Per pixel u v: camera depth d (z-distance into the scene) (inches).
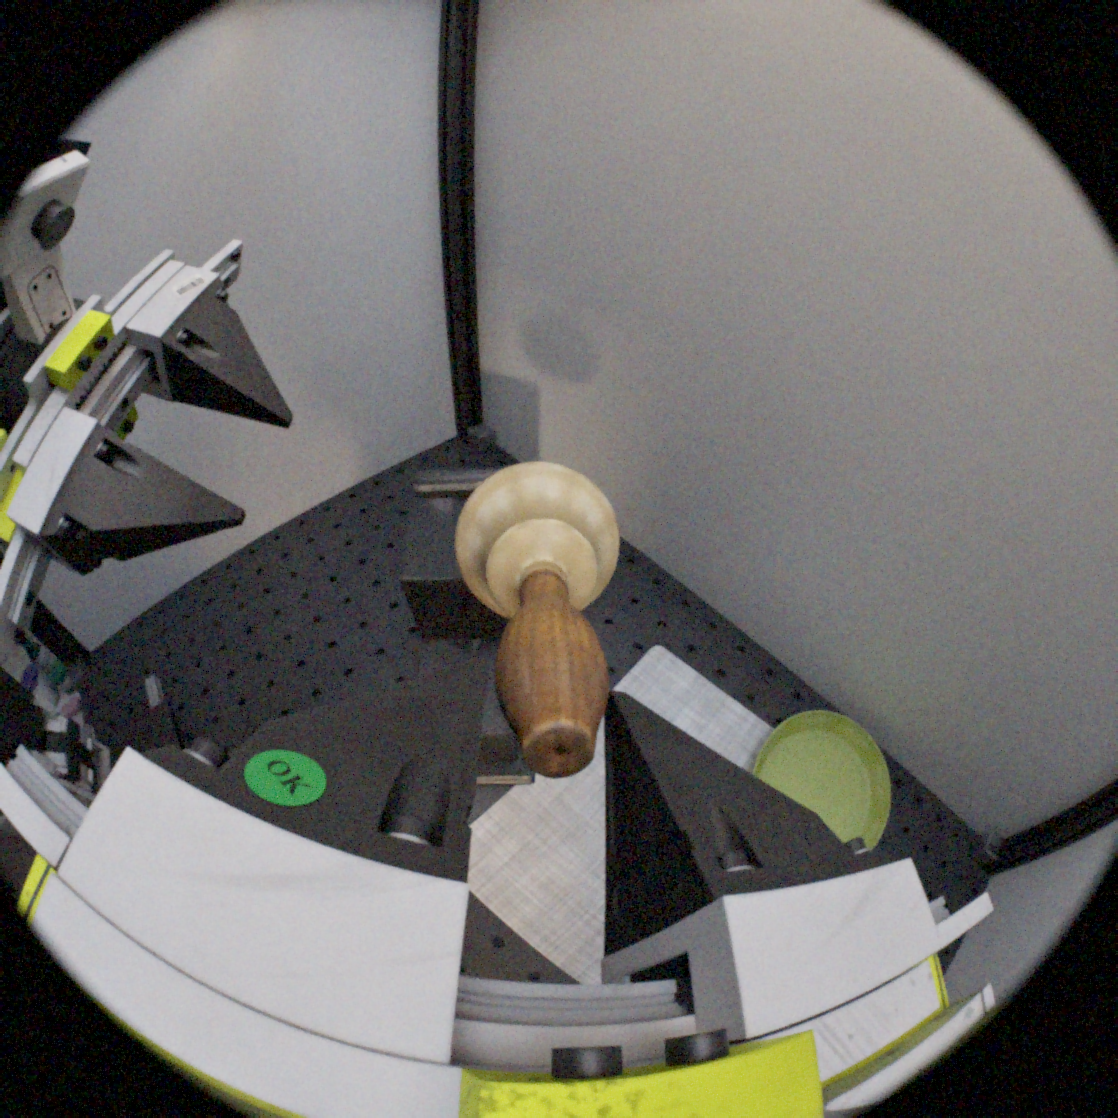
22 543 2.56
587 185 15.18
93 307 3.09
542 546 6.54
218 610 21.70
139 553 4.22
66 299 2.74
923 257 7.77
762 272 12.47
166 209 10.27
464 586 14.15
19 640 2.50
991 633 10.87
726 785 2.71
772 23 5.03
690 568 23.48
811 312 11.97
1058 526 7.40
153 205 9.56
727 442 17.77
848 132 6.79
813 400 13.73
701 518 21.13
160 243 11.23
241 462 22.04
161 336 4.06
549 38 10.26
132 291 3.86
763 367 14.64
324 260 18.45
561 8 8.53
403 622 22.23
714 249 13.27
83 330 2.95
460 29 10.95
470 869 14.41
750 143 9.46
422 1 8.86
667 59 8.62
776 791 2.70
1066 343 4.96
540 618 3.87
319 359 22.11
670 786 2.59
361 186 16.76
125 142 5.75
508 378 27.36
